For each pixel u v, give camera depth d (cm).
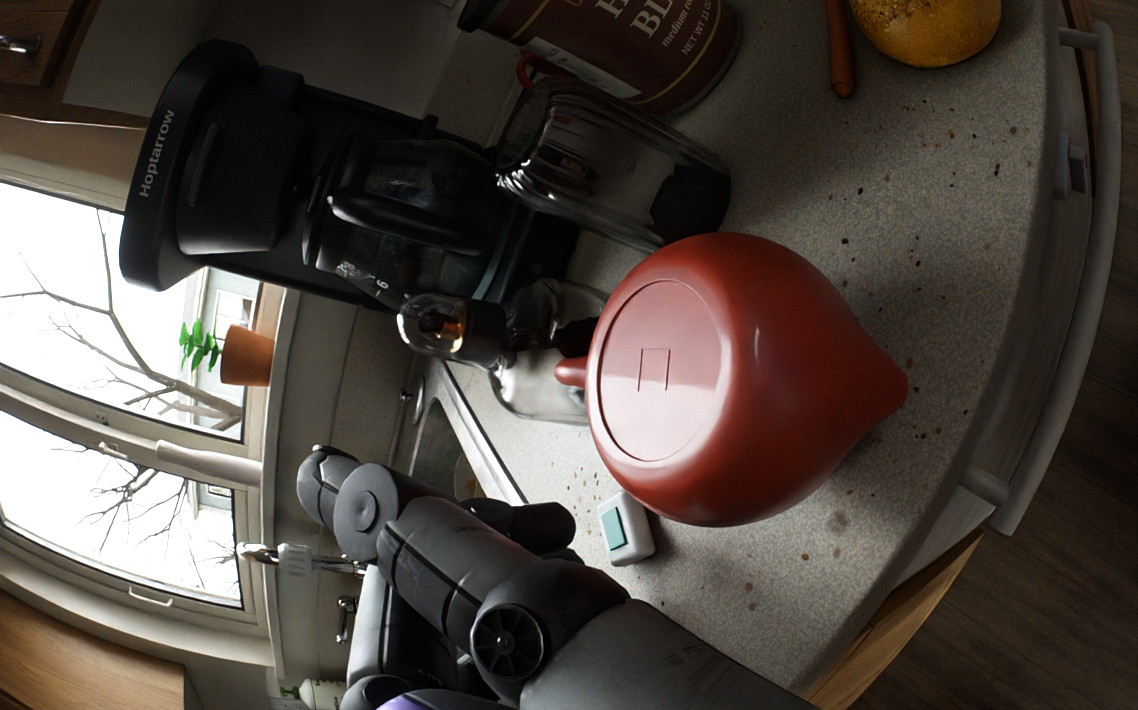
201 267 31.6
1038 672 45.1
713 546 19.2
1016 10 10.4
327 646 71.8
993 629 58.8
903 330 14.6
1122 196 50.9
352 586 71.0
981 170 12.6
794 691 14.3
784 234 19.8
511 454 35.6
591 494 26.8
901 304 14.9
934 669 65.6
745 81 23.5
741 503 11.3
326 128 36.4
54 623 30.7
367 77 50.7
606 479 26.0
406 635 10.0
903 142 15.4
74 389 45.5
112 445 48.9
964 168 13.1
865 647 31.9
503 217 34.7
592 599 8.7
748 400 10.5
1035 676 45.2
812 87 19.6
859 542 14.0
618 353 14.6
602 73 24.8
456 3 52.2
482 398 42.2
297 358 58.2
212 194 22.2
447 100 55.4
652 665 7.1
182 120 18.5
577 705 6.5
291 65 44.7
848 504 14.8
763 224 20.9
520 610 8.0
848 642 15.1
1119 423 48.9
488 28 21.9
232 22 37.5
